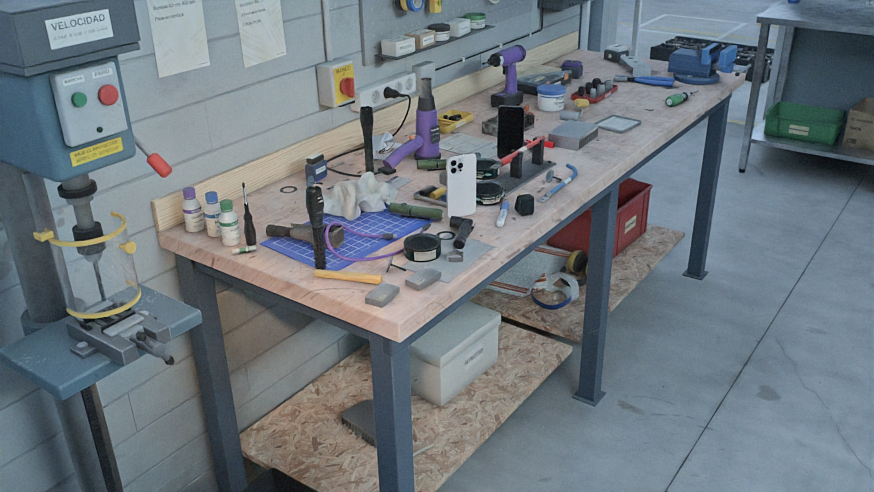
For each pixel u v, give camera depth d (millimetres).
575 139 2385
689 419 2679
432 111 2280
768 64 6176
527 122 2570
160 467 2162
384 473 1812
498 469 2481
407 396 1733
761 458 2507
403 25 2510
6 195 1444
